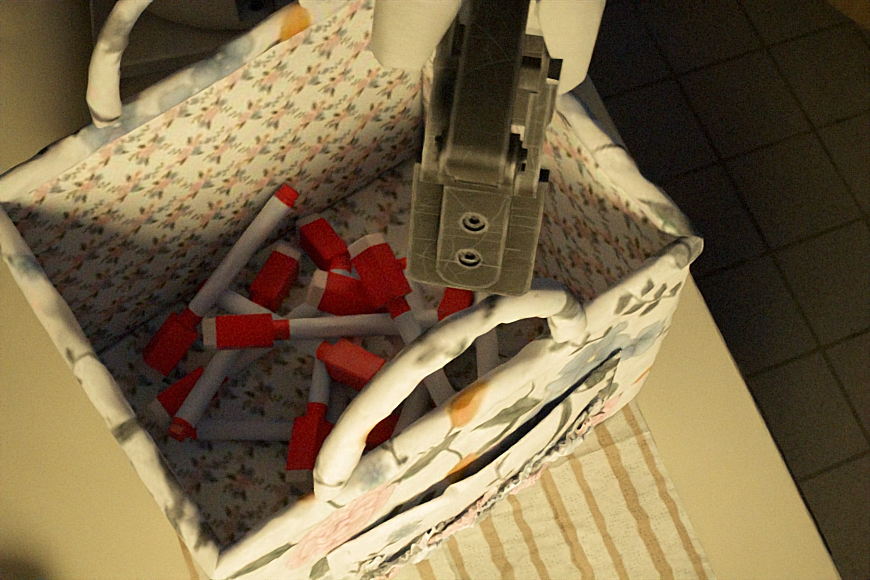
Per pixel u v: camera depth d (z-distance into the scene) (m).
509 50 0.258
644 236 0.597
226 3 0.810
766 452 0.737
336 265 0.736
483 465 0.619
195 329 0.736
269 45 0.618
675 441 0.739
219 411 0.736
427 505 0.582
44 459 0.734
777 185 1.789
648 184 0.575
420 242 0.332
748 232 1.758
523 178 0.300
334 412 0.711
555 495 0.725
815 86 1.857
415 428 0.535
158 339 0.726
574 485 0.728
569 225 0.666
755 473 0.731
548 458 0.642
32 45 0.852
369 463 0.530
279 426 0.719
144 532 0.716
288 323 0.700
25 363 0.758
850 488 1.609
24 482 0.728
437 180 0.304
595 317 0.555
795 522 0.719
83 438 0.739
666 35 1.892
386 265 0.698
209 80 0.606
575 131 0.594
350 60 0.672
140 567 0.708
